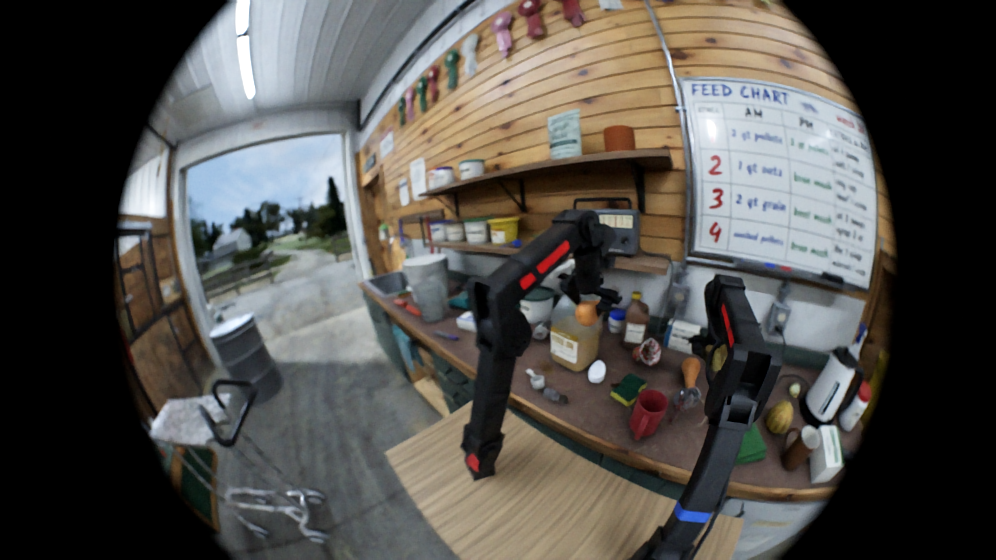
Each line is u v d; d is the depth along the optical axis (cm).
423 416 152.4
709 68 36.9
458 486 37.4
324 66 142.4
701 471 16.2
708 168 53.7
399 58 158.5
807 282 33.6
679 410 42.9
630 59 55.6
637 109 63.9
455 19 98.3
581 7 53.4
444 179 127.0
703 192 57.8
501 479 39.1
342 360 219.7
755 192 43.5
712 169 52.7
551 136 80.2
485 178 97.7
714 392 21.3
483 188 134.0
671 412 46.8
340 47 123.9
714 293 35.1
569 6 54.8
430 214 166.9
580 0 51.3
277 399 141.6
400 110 172.7
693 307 71.4
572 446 54.9
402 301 135.2
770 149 33.6
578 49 66.4
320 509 61.7
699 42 33.2
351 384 182.4
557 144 77.7
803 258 33.6
